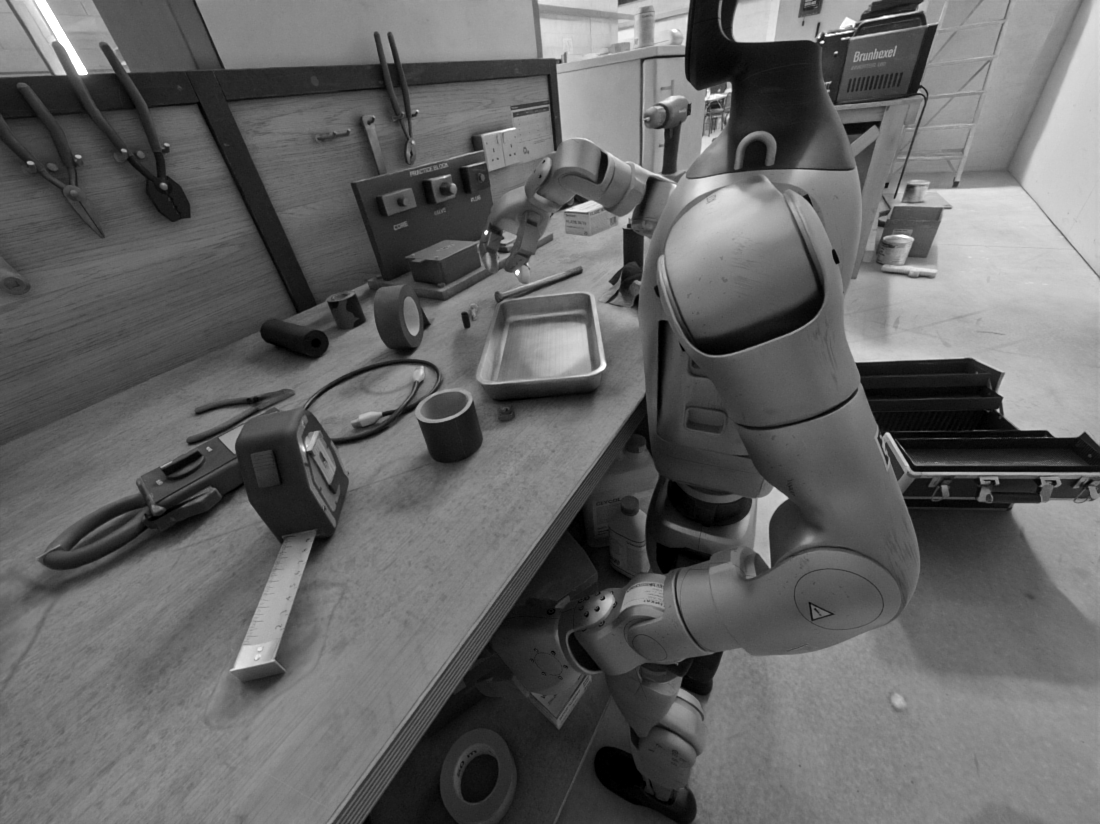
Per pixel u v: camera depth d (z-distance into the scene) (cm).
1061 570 112.4
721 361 21.9
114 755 24.6
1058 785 80.8
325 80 80.1
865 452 21.3
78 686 28.2
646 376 37.2
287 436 31.9
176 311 70.5
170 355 71.2
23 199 55.0
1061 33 378.8
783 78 26.4
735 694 98.9
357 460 43.8
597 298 70.4
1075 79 335.0
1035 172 363.0
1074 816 77.5
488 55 113.3
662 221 29.5
